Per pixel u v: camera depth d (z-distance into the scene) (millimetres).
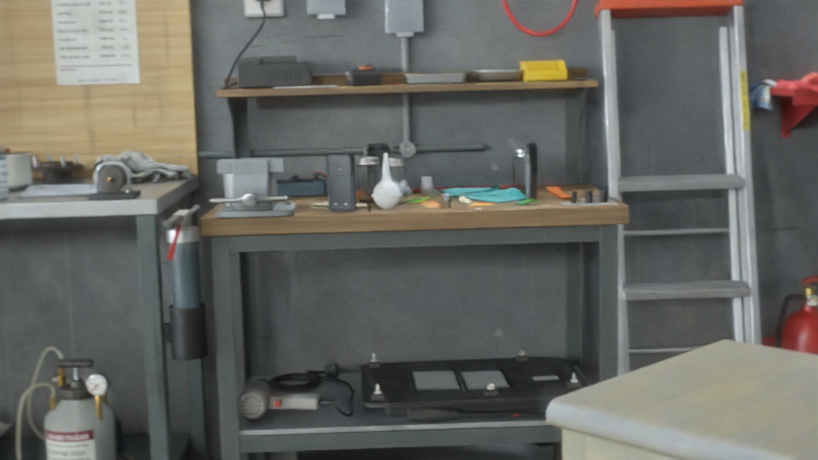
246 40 2942
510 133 2994
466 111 2982
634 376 1684
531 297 3057
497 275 3047
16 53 2894
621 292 2801
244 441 2560
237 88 2916
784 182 3031
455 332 3066
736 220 2884
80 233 3001
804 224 3049
